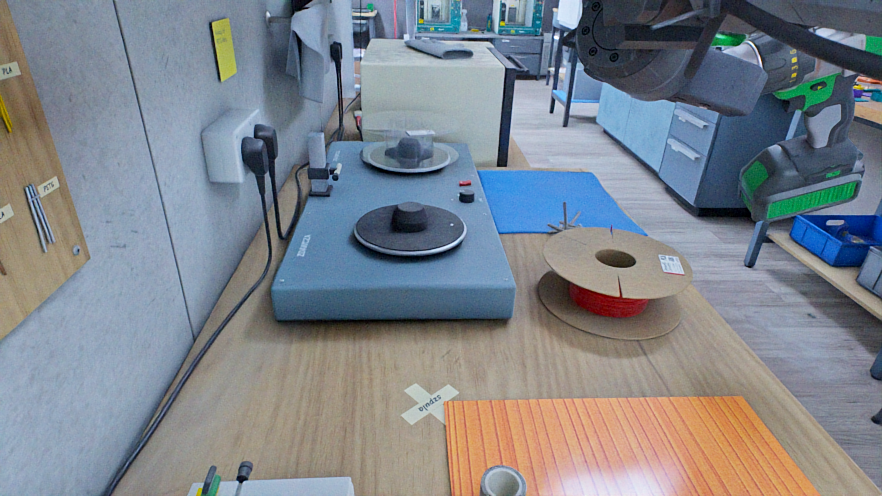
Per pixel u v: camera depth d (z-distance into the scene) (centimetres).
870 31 15.6
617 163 416.9
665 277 70.0
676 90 38.0
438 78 121.8
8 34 34.3
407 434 53.6
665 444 53.5
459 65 121.1
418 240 74.3
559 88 674.1
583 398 59.0
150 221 54.7
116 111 48.5
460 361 63.7
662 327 70.9
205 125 69.7
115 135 48.3
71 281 42.0
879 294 214.1
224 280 76.8
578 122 526.0
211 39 72.0
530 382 60.9
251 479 48.4
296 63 98.5
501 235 94.3
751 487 49.5
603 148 451.1
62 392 41.1
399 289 66.9
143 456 50.3
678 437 54.3
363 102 123.2
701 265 274.6
